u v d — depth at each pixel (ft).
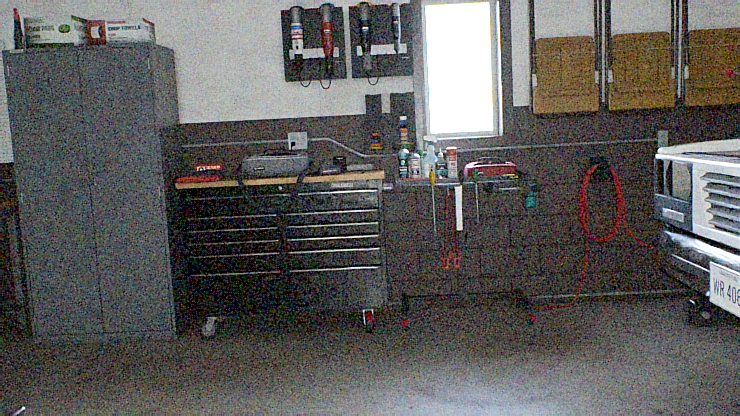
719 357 12.173
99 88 14.234
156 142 14.361
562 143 15.768
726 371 11.516
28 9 15.666
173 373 12.791
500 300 16.227
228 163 15.982
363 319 15.681
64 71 14.207
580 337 13.644
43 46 14.521
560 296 16.139
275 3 15.564
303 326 15.374
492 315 15.471
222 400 11.389
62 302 14.750
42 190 14.488
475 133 16.329
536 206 15.968
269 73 15.739
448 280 16.194
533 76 15.652
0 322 16.481
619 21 15.487
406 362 12.737
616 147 15.799
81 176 14.442
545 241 16.055
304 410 10.817
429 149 15.849
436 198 15.985
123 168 14.410
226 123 15.880
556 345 13.246
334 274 14.404
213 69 15.749
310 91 15.769
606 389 11.027
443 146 15.836
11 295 16.403
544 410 10.364
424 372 12.184
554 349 13.026
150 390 12.000
